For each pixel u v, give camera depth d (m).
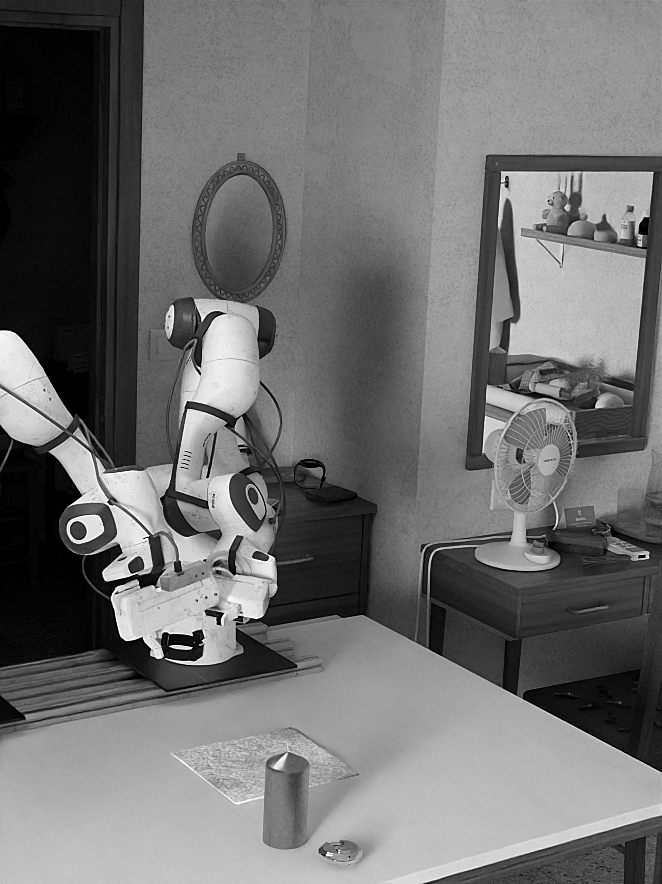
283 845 2.636
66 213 6.346
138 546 2.788
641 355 4.655
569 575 4.187
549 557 4.226
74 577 6.353
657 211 4.562
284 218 4.666
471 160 4.218
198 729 3.085
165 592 2.818
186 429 3.123
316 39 4.572
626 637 4.893
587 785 2.926
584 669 4.828
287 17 4.550
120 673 3.261
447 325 4.290
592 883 4.200
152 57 4.361
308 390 4.762
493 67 4.193
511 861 2.711
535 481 4.170
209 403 3.102
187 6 4.383
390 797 2.841
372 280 4.442
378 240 4.403
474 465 4.406
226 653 3.335
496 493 4.488
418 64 4.189
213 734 3.066
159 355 4.548
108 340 4.463
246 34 4.494
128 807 2.759
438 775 2.937
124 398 4.515
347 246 4.530
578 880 4.212
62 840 2.636
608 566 4.278
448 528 4.438
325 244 4.622
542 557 4.214
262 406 4.776
